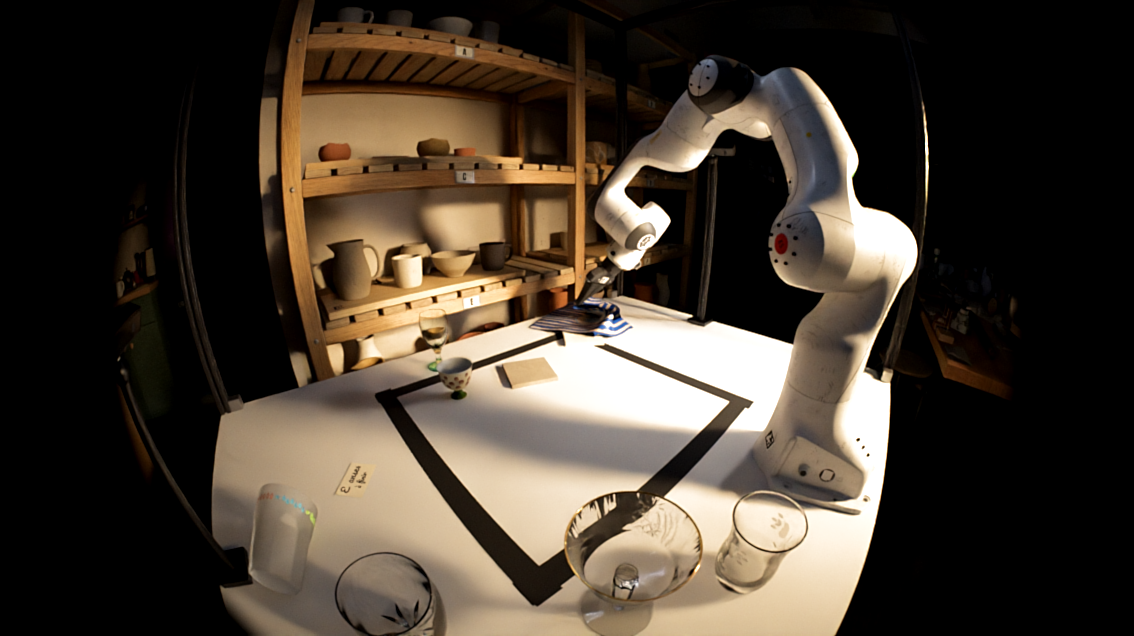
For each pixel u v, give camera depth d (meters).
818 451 0.373
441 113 1.136
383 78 0.909
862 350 0.339
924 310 0.932
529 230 1.554
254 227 1.587
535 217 1.559
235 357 1.622
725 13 2.423
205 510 0.789
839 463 0.354
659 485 0.440
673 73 2.036
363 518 0.359
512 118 1.315
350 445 0.491
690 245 1.813
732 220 1.928
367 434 0.523
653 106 1.346
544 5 1.050
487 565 0.321
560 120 1.516
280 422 0.514
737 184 1.890
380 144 1.020
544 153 1.504
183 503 0.165
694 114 0.566
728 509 0.386
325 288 1.001
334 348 1.069
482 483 0.445
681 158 0.627
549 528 0.376
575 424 0.580
